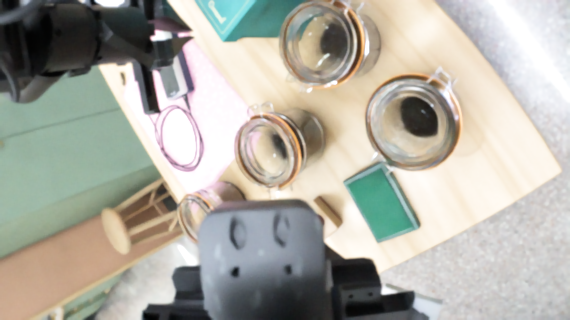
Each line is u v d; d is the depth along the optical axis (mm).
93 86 1873
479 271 1260
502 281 1209
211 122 562
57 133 1558
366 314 188
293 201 132
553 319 1099
